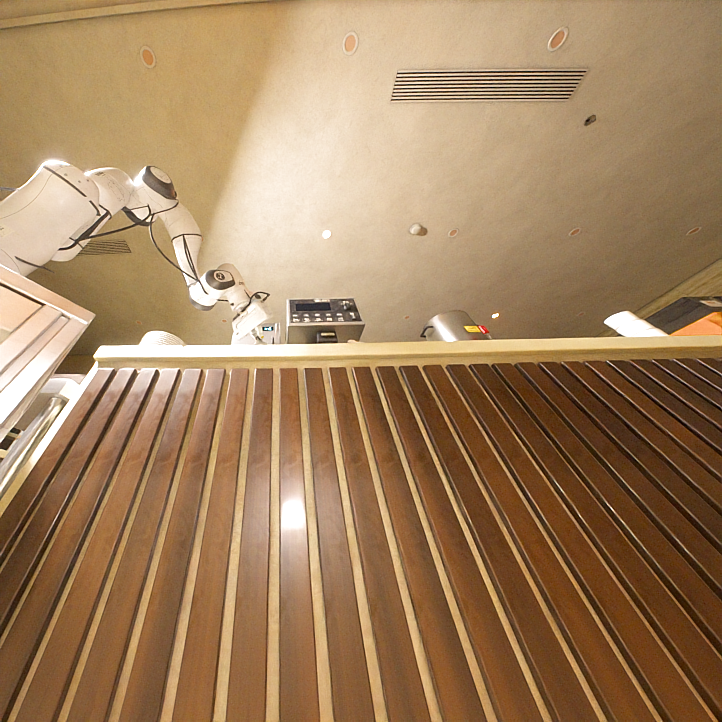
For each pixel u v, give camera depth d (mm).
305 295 2949
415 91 1508
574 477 339
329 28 1310
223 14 1273
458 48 1354
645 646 224
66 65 1419
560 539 290
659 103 1497
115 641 244
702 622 233
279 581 278
